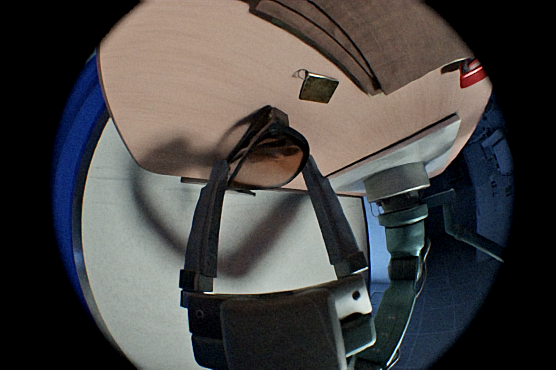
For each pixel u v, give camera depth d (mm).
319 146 136
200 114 75
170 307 127
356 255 62
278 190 278
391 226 202
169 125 74
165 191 193
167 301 129
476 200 767
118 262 94
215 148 119
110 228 101
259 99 73
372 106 78
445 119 64
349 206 555
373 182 218
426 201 169
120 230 116
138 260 125
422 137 94
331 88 65
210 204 83
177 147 103
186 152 115
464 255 932
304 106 82
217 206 90
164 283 142
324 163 180
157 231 166
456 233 100
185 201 213
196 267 54
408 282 141
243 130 101
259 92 68
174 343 85
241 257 247
